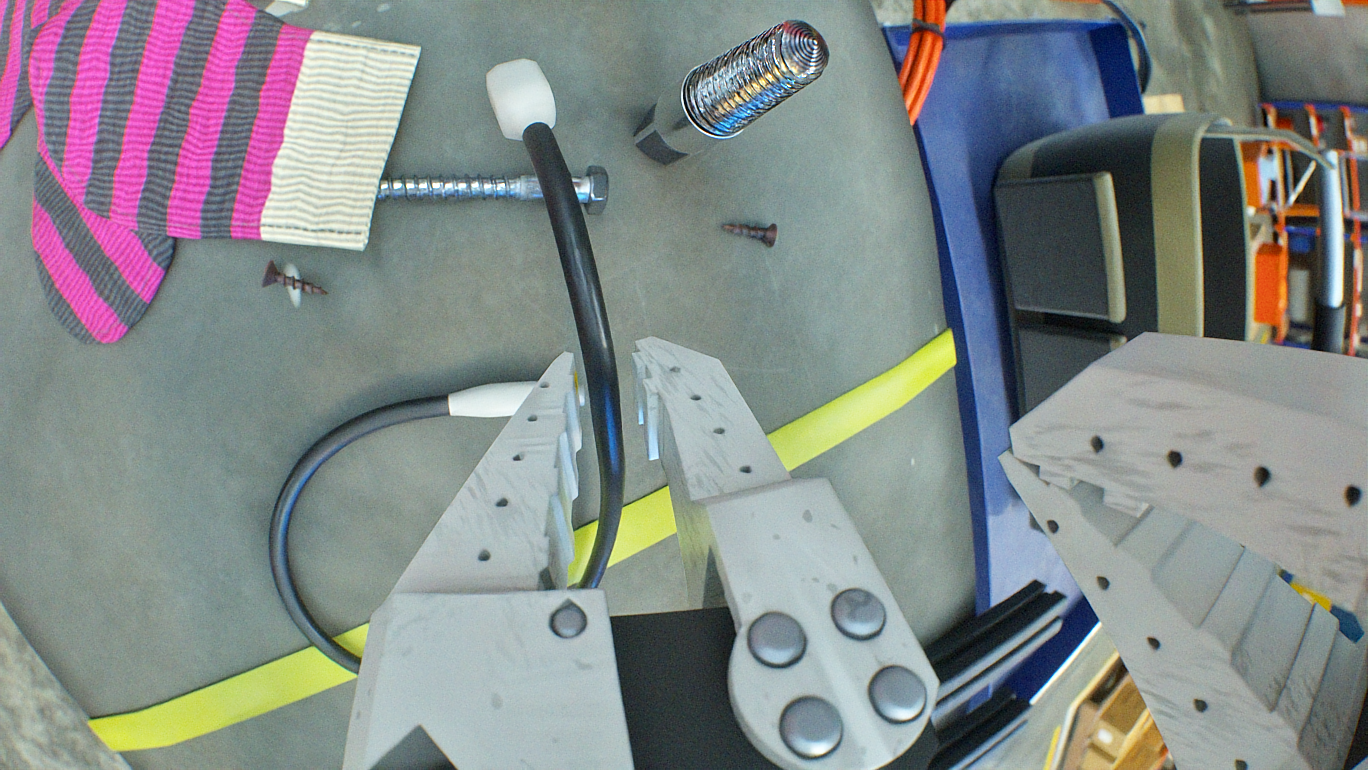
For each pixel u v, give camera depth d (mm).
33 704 562
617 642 60
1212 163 316
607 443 113
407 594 59
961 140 383
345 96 119
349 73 118
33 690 565
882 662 50
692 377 103
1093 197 295
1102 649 2474
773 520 64
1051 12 1248
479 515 77
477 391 147
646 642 60
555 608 59
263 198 116
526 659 54
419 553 71
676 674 57
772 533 63
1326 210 183
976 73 377
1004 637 269
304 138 117
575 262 94
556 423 94
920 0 270
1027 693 591
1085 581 55
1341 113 1941
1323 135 2265
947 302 358
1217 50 2013
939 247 340
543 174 94
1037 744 2424
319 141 119
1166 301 284
